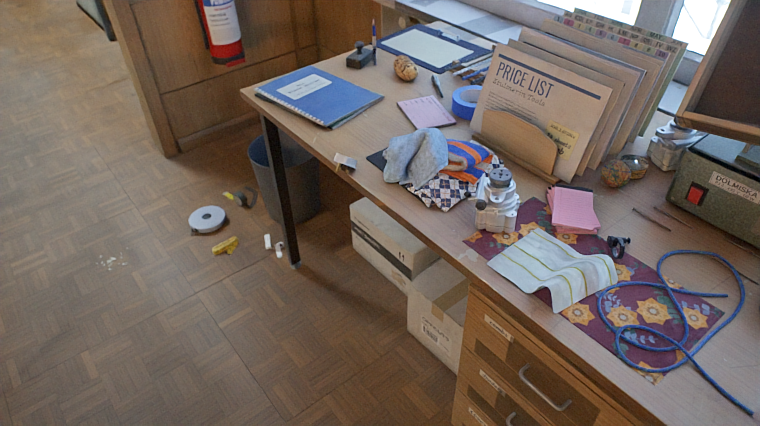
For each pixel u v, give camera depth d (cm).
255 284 191.2
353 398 156.3
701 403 75.7
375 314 179.6
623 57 114.3
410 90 148.2
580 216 102.9
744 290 90.5
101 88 309.8
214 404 155.9
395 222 182.1
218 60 230.1
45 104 297.0
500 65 120.8
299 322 177.8
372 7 225.0
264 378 162.1
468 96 141.2
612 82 106.2
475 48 167.4
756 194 93.2
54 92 307.7
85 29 379.9
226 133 265.8
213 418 152.6
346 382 160.4
